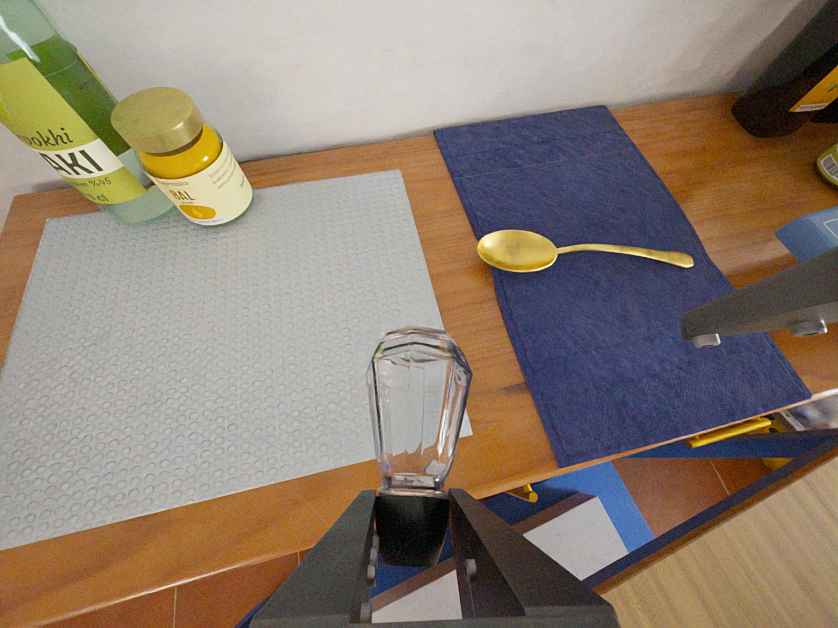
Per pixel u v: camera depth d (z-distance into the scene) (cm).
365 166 41.4
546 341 31.9
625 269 35.6
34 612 22.8
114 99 29.4
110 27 28.8
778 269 36.7
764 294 7.8
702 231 38.6
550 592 7.2
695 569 31.9
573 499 84.6
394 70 37.6
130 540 24.7
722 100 49.1
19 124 25.4
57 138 26.7
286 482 26.6
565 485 89.6
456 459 27.7
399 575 80.4
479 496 26.7
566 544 75.5
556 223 38.0
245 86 35.4
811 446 44.0
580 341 32.0
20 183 38.8
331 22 32.2
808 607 30.9
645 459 106.7
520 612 6.8
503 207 38.8
